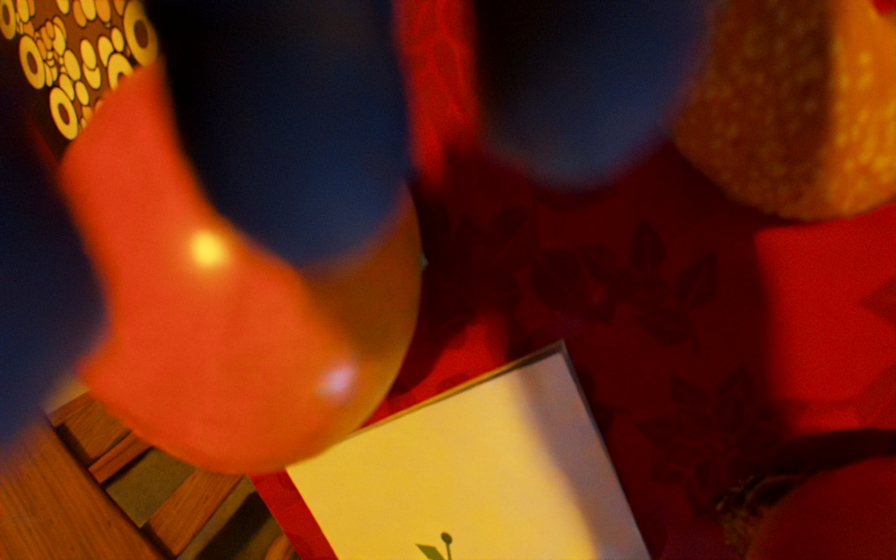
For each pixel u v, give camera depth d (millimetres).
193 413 61
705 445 118
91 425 259
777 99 68
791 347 102
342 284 65
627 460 129
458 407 141
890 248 89
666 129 86
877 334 95
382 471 169
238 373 59
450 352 141
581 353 123
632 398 122
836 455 106
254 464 73
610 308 116
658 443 123
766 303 101
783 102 68
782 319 101
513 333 130
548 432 131
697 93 74
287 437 69
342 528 194
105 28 149
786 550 86
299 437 71
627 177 104
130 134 57
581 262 115
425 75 115
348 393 72
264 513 1189
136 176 55
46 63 167
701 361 111
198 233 55
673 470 124
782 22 64
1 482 220
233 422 63
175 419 62
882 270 91
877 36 65
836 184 72
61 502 234
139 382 59
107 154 57
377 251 70
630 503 133
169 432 64
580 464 131
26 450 232
